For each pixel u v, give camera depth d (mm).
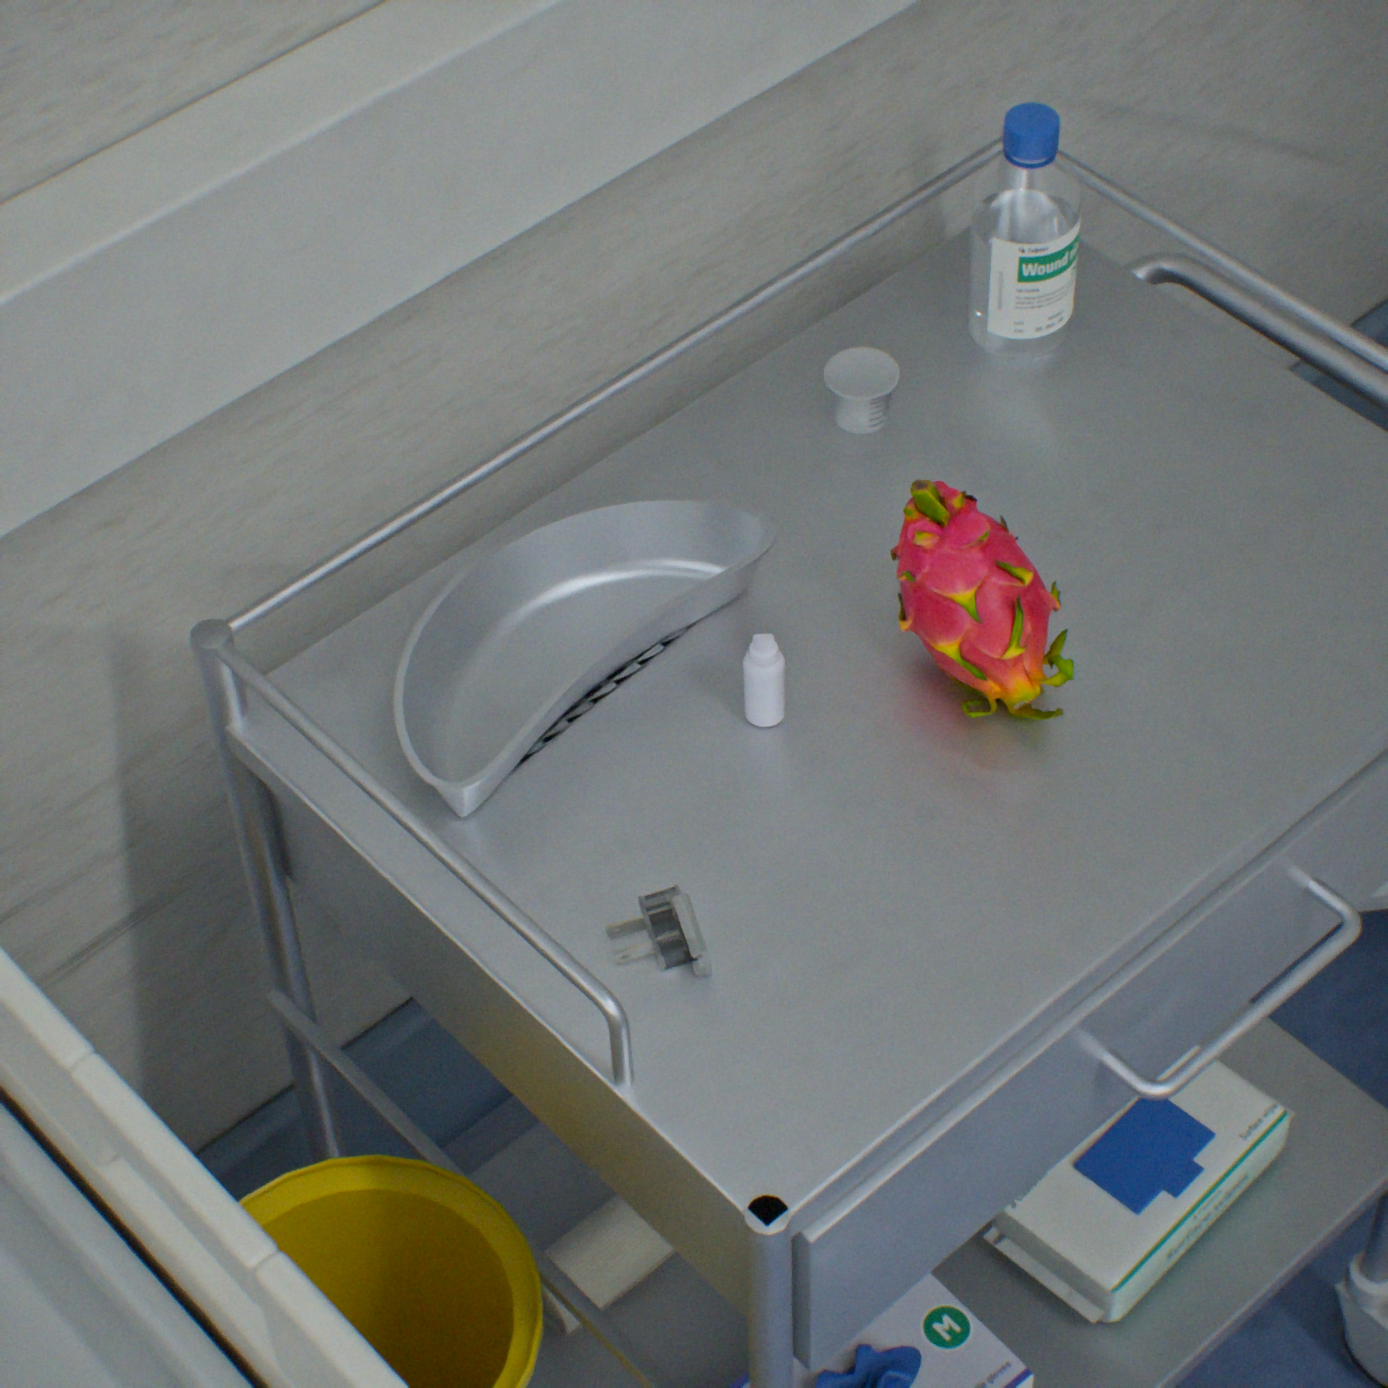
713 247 1756
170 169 1366
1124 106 1989
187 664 1632
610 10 1480
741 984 1404
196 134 1383
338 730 1522
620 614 1569
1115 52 1944
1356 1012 2434
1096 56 1930
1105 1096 1495
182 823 1709
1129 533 1600
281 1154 1938
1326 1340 2231
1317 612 1555
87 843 1658
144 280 1360
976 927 1422
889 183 1846
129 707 1618
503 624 1563
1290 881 1508
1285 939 1552
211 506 1573
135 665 1602
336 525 1655
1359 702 1512
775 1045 1379
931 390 1682
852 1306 1414
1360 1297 2127
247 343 1432
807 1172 1332
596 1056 1378
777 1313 1365
